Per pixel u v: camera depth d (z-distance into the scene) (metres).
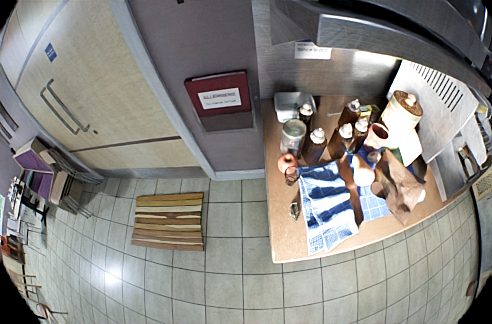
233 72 0.597
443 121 0.306
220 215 1.277
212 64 0.583
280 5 0.197
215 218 1.265
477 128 0.146
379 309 0.574
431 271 0.553
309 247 0.372
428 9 0.055
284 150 0.533
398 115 0.398
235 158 1.177
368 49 0.104
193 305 0.832
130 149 1.064
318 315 0.704
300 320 0.705
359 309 0.643
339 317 0.649
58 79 0.453
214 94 0.643
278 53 0.547
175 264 1.042
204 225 1.235
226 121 0.780
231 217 1.260
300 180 0.488
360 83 0.634
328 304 0.746
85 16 0.282
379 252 0.892
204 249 1.117
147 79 0.594
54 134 0.824
